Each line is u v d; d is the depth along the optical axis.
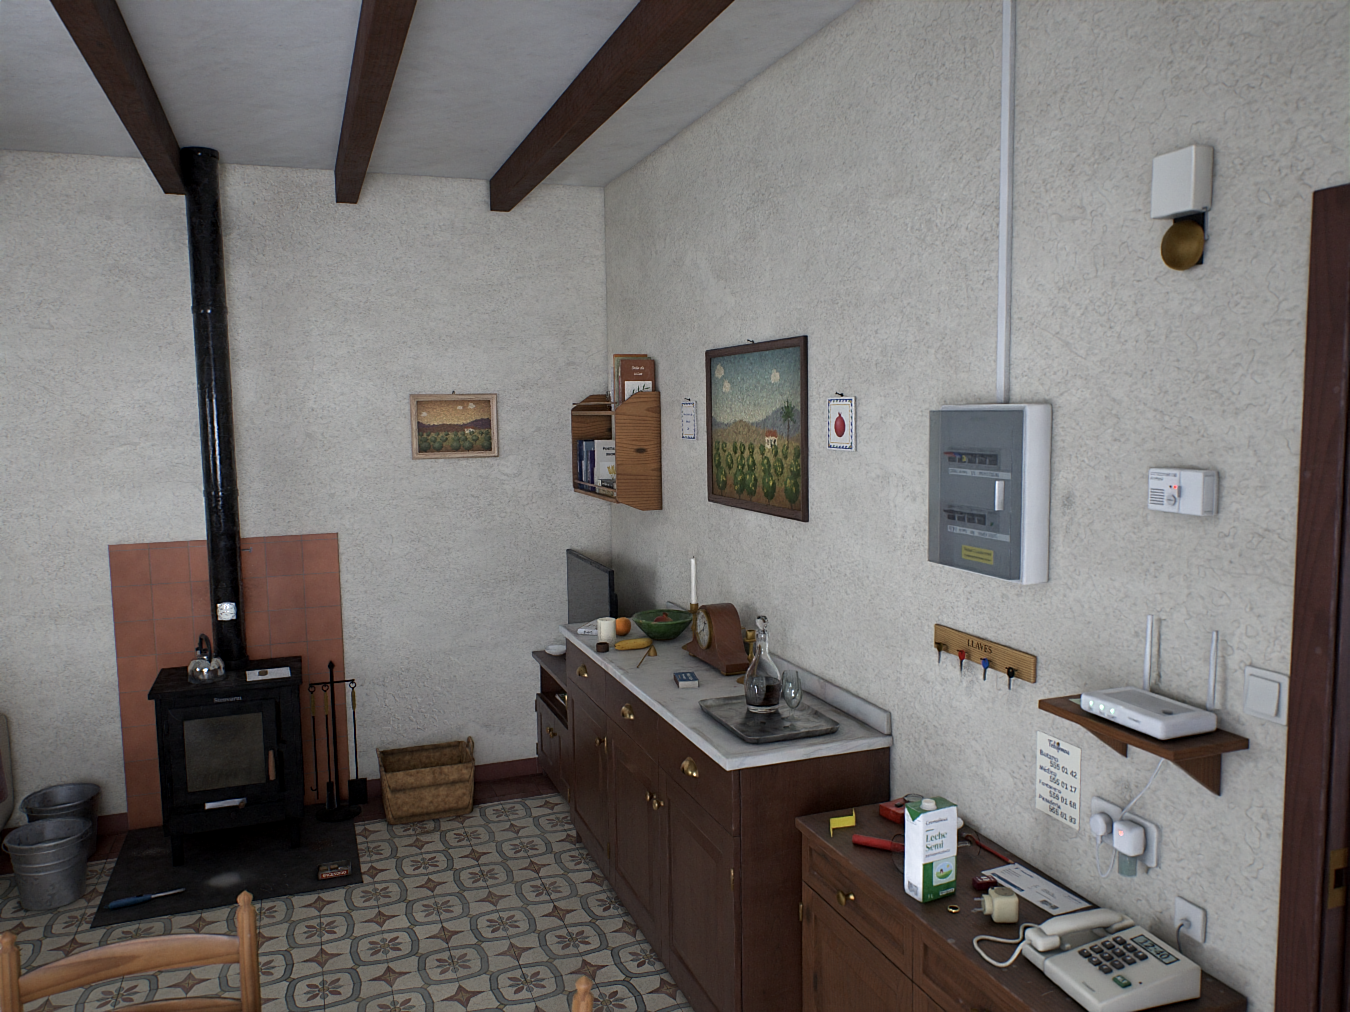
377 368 4.662
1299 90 1.554
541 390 4.934
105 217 4.233
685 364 4.039
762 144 3.295
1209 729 1.706
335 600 4.678
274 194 4.447
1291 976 1.626
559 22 2.829
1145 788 1.883
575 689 4.071
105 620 4.368
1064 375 2.057
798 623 3.224
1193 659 1.793
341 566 4.685
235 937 1.885
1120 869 1.909
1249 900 1.709
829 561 3.014
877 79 2.645
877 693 2.797
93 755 4.399
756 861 2.632
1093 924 1.835
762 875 2.642
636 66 2.778
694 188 3.859
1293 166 1.569
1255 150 1.629
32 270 4.160
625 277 4.701
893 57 2.571
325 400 4.596
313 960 3.386
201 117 3.685
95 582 4.342
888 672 2.738
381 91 2.963
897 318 2.613
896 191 2.588
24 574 4.248
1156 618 1.866
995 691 2.315
